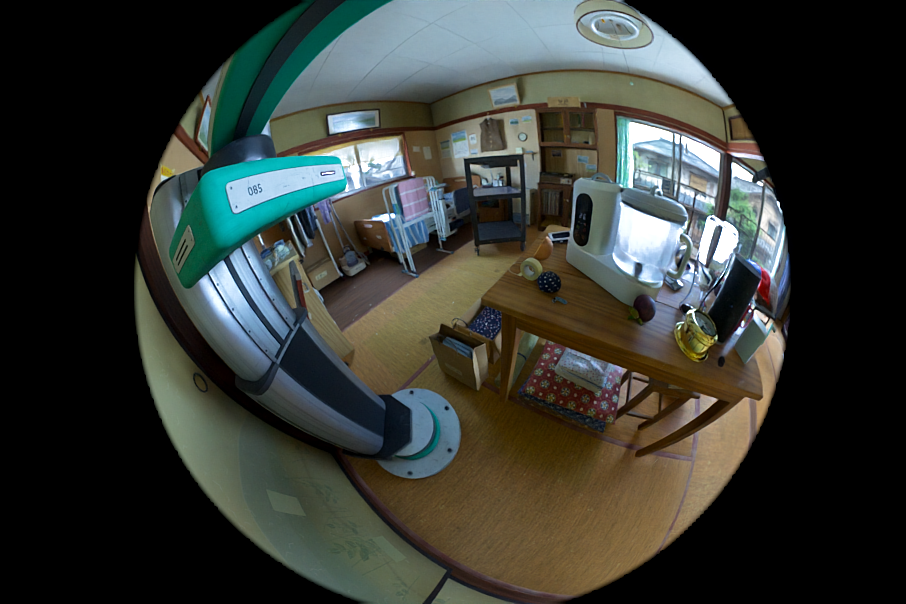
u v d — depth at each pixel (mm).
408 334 1328
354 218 2403
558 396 674
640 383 702
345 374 541
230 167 65
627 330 292
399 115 2232
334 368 492
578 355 714
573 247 471
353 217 2386
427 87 1799
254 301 255
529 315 381
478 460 630
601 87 1038
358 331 1407
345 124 1665
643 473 319
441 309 1502
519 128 2101
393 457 623
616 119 1275
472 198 1725
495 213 2759
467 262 2060
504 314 481
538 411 774
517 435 700
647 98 724
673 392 315
